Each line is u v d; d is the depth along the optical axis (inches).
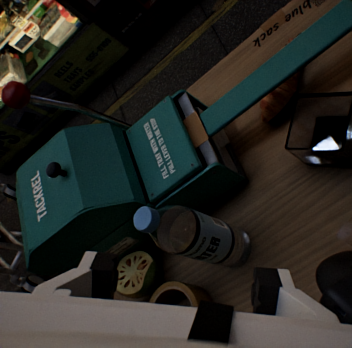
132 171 27.53
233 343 5.46
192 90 33.58
